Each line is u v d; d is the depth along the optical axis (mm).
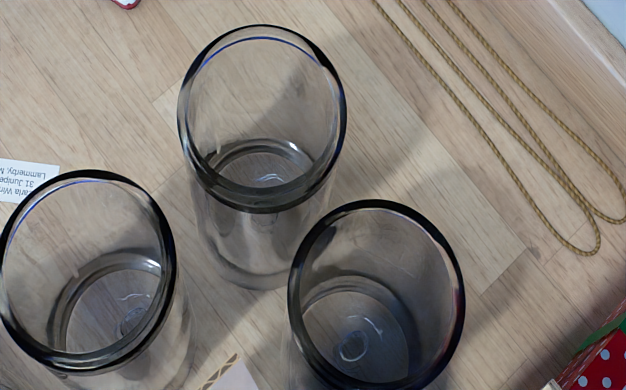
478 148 601
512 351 564
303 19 620
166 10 616
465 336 565
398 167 594
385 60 615
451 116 606
